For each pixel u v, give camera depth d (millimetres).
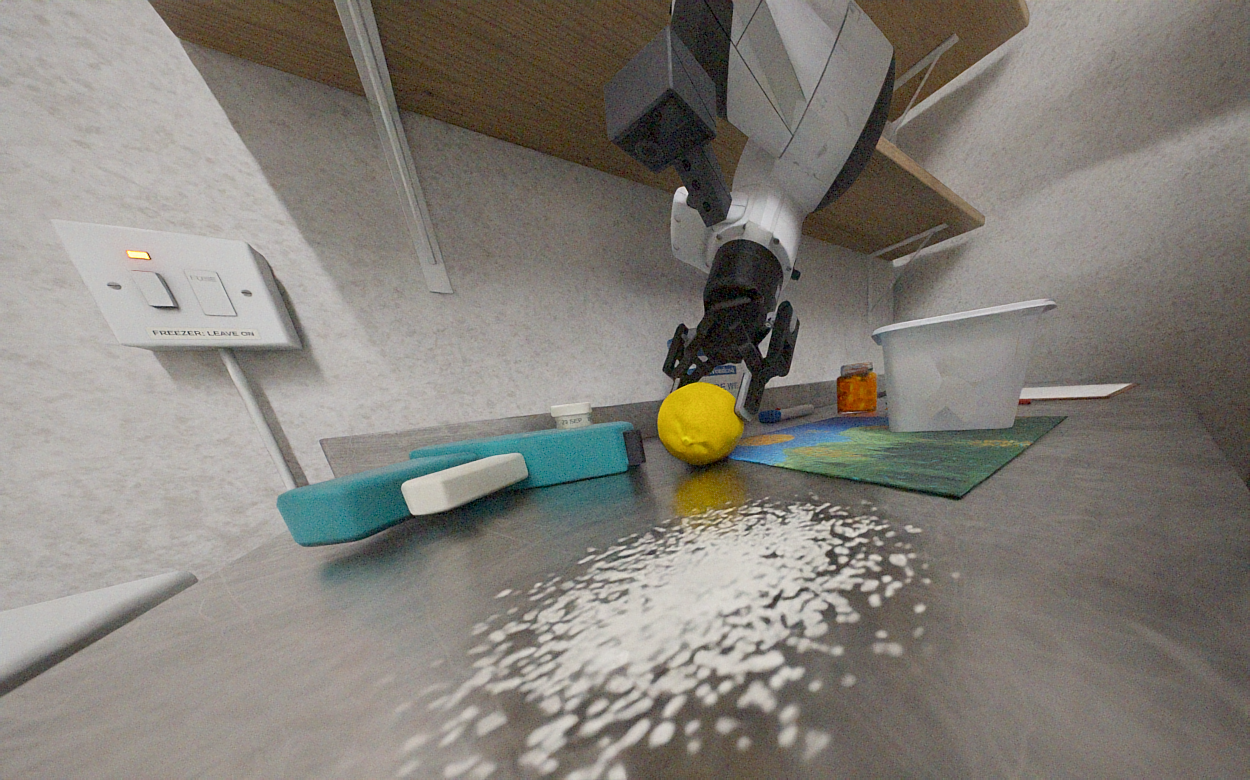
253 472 317
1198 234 605
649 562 128
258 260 291
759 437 405
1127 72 620
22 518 253
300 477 336
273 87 296
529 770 59
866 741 57
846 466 229
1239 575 87
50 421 254
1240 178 562
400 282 361
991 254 832
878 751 56
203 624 120
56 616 202
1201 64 564
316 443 339
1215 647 68
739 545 133
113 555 278
